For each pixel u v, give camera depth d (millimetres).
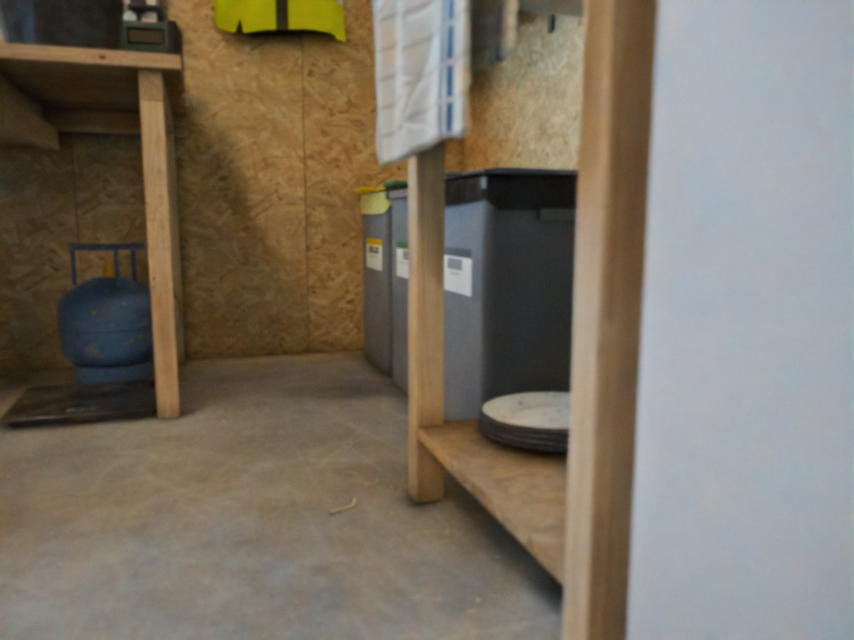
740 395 409
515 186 1165
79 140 1905
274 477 1137
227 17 1920
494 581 811
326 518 981
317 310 2177
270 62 2029
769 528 392
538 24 1729
